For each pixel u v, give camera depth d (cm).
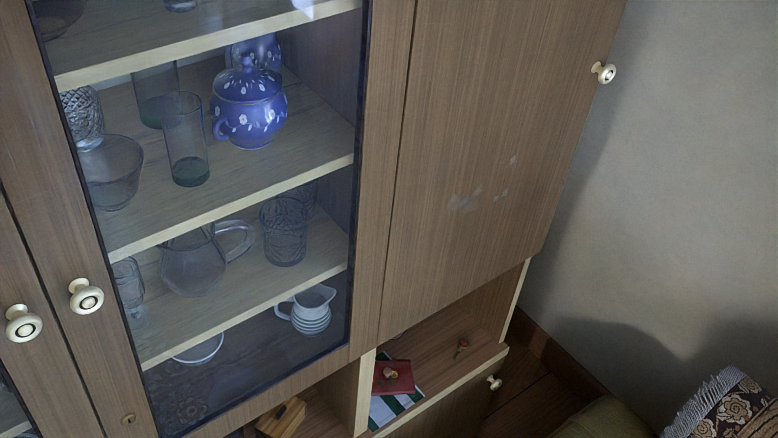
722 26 141.9
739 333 167.9
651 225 176.7
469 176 110.3
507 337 240.6
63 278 71.4
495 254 134.3
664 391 196.1
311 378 118.1
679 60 152.6
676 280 177.1
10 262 66.3
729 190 155.1
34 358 75.6
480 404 186.6
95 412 90.7
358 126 87.0
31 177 62.2
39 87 57.7
